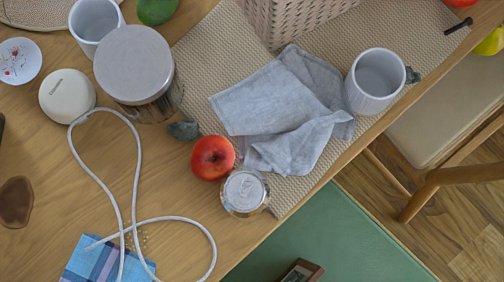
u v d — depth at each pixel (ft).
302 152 3.356
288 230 4.191
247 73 3.501
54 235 3.334
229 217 3.355
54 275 3.294
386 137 4.402
